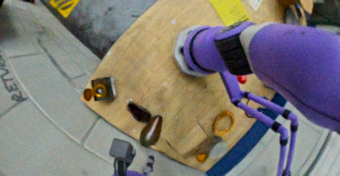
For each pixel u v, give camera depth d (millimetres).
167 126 417
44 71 223
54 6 534
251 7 339
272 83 82
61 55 369
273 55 68
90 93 255
